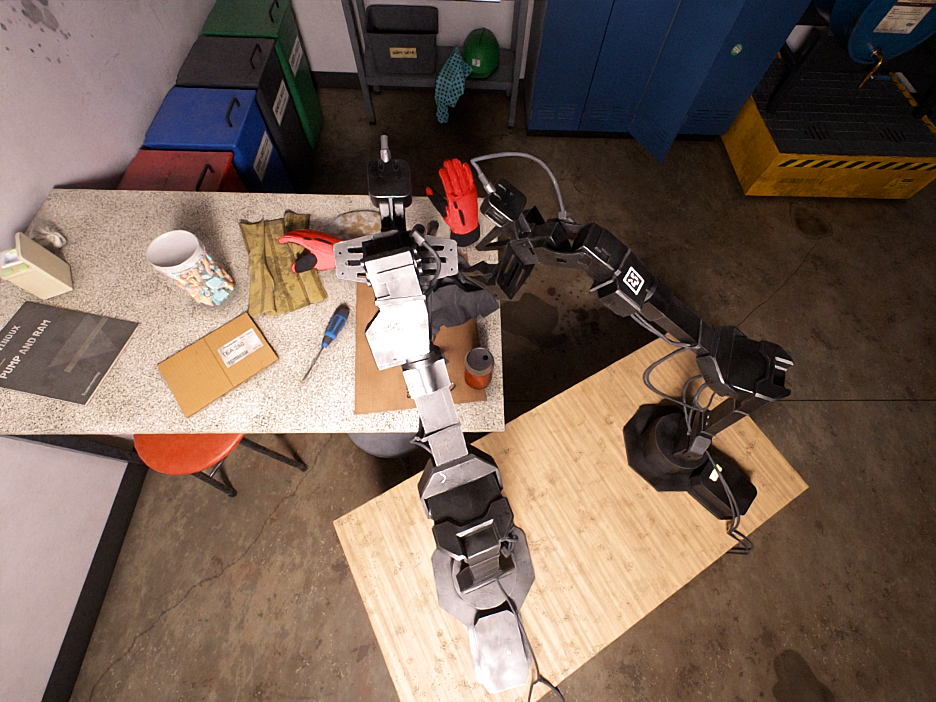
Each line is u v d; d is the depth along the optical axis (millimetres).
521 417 971
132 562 1368
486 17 2205
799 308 1953
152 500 1455
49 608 1149
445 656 760
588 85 2101
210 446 1103
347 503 1479
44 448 1134
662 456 871
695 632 1351
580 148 2391
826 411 1723
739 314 1922
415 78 2164
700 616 1372
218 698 1223
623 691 1273
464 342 964
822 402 1740
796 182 2157
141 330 945
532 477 910
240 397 885
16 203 1060
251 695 1229
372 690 1247
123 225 1078
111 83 1342
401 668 749
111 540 1345
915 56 1900
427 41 2031
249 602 1333
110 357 908
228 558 1386
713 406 1005
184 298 988
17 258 918
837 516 1535
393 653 758
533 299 1906
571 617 796
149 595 1329
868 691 1301
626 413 987
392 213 442
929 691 1308
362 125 2396
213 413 867
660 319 540
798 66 1935
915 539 1511
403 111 2469
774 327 1898
